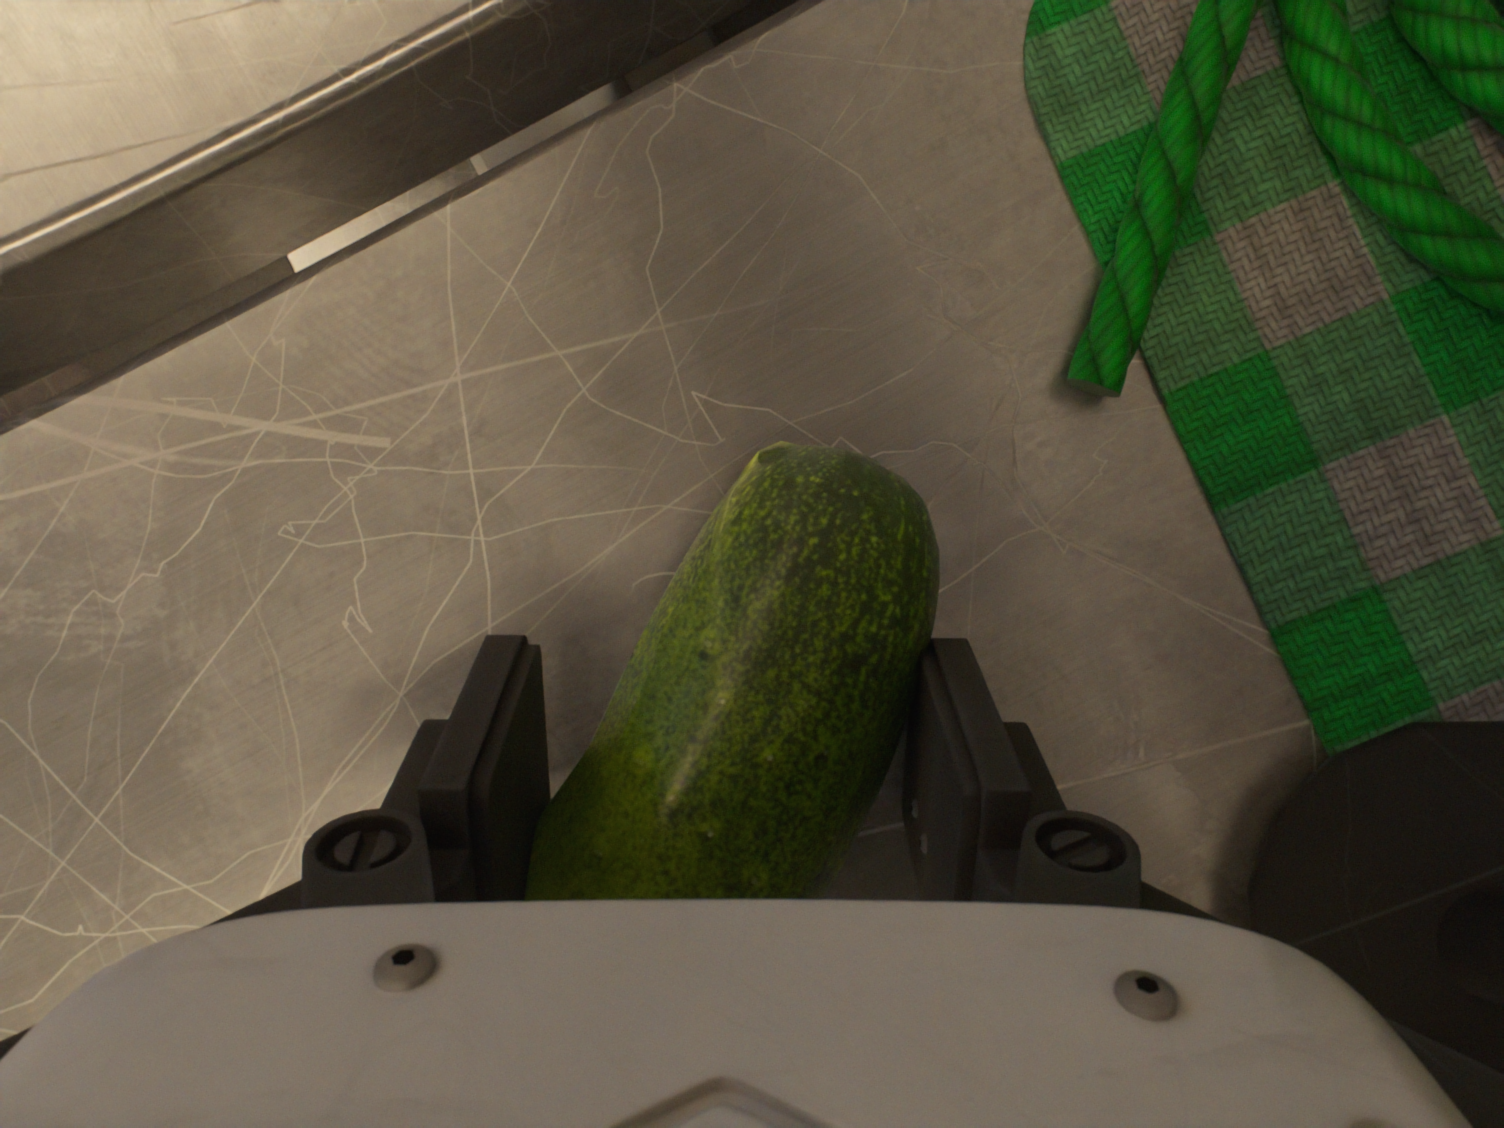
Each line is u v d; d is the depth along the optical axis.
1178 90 0.177
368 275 0.186
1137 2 0.186
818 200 0.186
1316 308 0.183
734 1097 0.073
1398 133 0.177
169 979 0.082
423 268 0.186
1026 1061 0.076
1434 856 0.169
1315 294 0.183
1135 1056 0.077
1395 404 0.182
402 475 0.185
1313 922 0.170
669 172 0.187
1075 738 0.182
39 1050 0.077
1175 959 0.085
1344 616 0.181
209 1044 0.076
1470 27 0.175
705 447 0.185
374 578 0.184
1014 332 0.185
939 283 0.185
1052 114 0.185
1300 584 0.181
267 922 0.087
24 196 0.187
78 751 0.183
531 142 0.562
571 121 0.562
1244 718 0.182
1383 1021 0.084
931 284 0.185
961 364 0.185
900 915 0.088
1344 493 0.182
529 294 0.186
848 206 0.186
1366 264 0.183
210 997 0.080
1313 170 0.184
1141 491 0.184
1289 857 0.171
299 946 0.084
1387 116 0.176
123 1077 0.075
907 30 0.187
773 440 0.185
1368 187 0.178
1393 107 0.185
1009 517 0.184
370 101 0.193
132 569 0.185
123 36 0.188
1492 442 0.182
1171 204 0.175
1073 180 0.185
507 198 0.187
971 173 0.186
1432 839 0.169
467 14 0.189
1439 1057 0.106
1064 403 0.184
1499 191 0.184
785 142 0.187
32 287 0.196
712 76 0.187
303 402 0.186
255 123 0.188
